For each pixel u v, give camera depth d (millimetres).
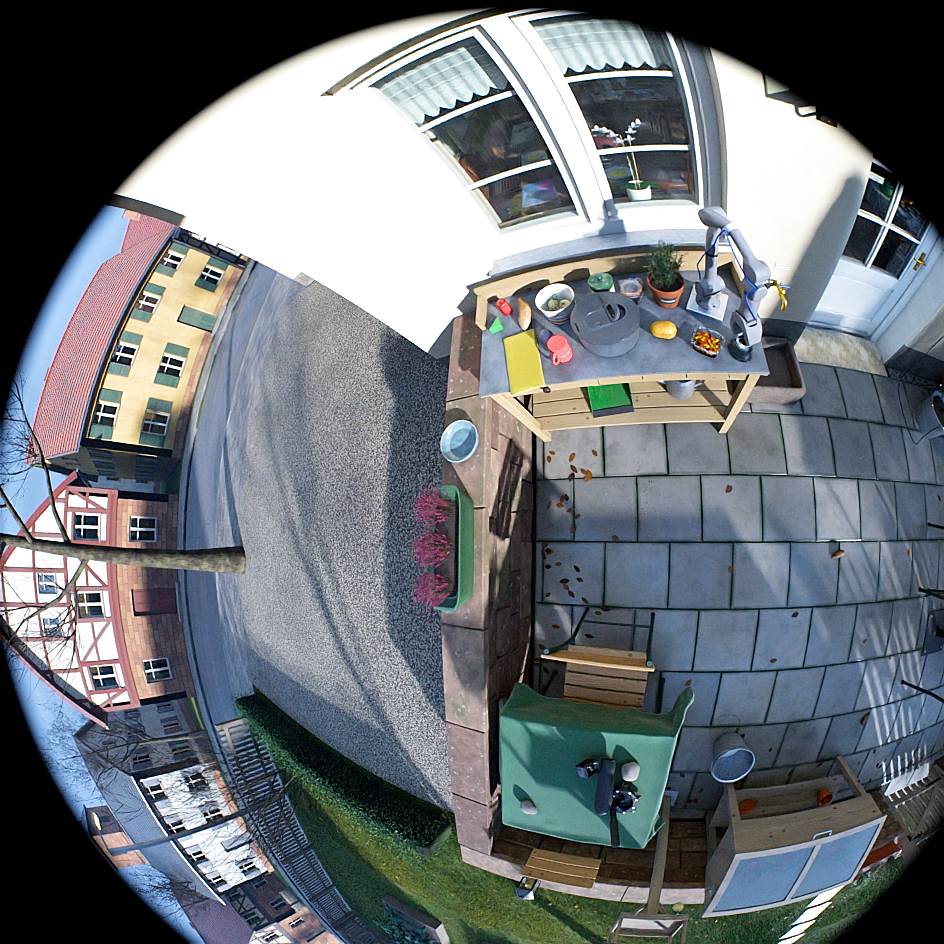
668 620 1778
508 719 1375
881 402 1081
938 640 733
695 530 1733
